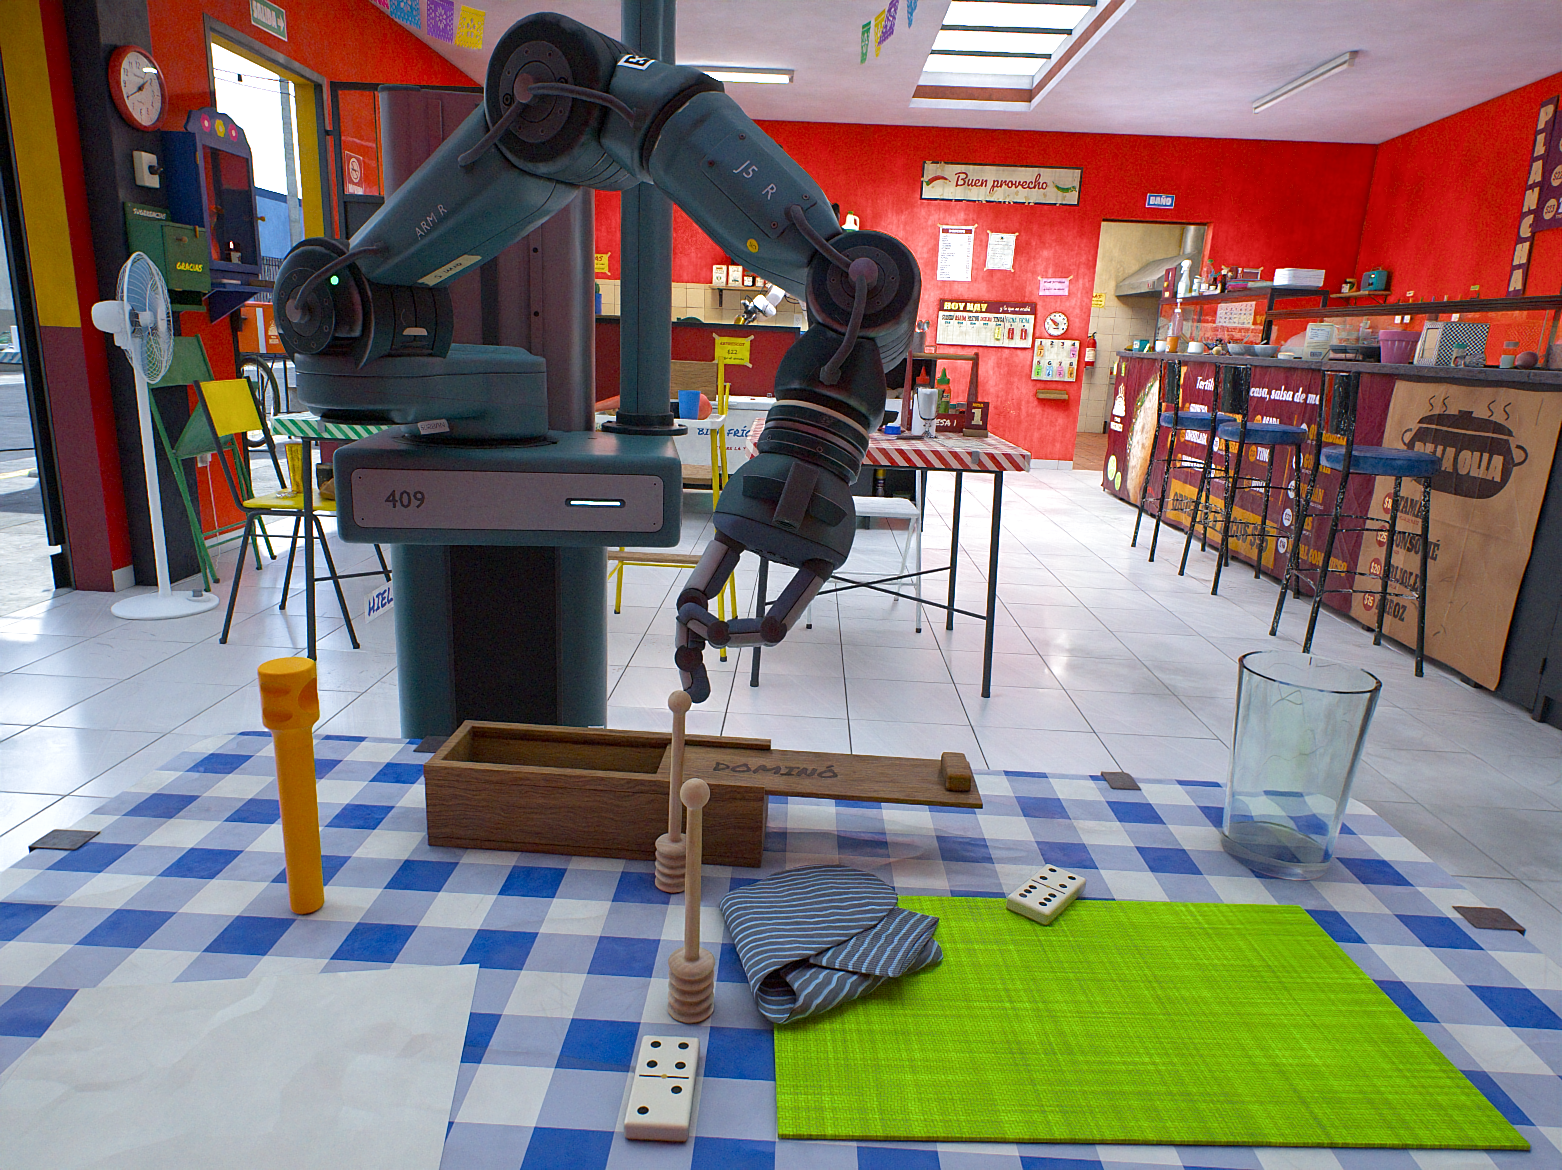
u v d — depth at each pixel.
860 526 5.559
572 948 0.470
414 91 0.912
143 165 3.452
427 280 0.708
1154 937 0.496
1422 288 7.010
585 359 1.001
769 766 0.571
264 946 0.462
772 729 2.643
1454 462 3.367
